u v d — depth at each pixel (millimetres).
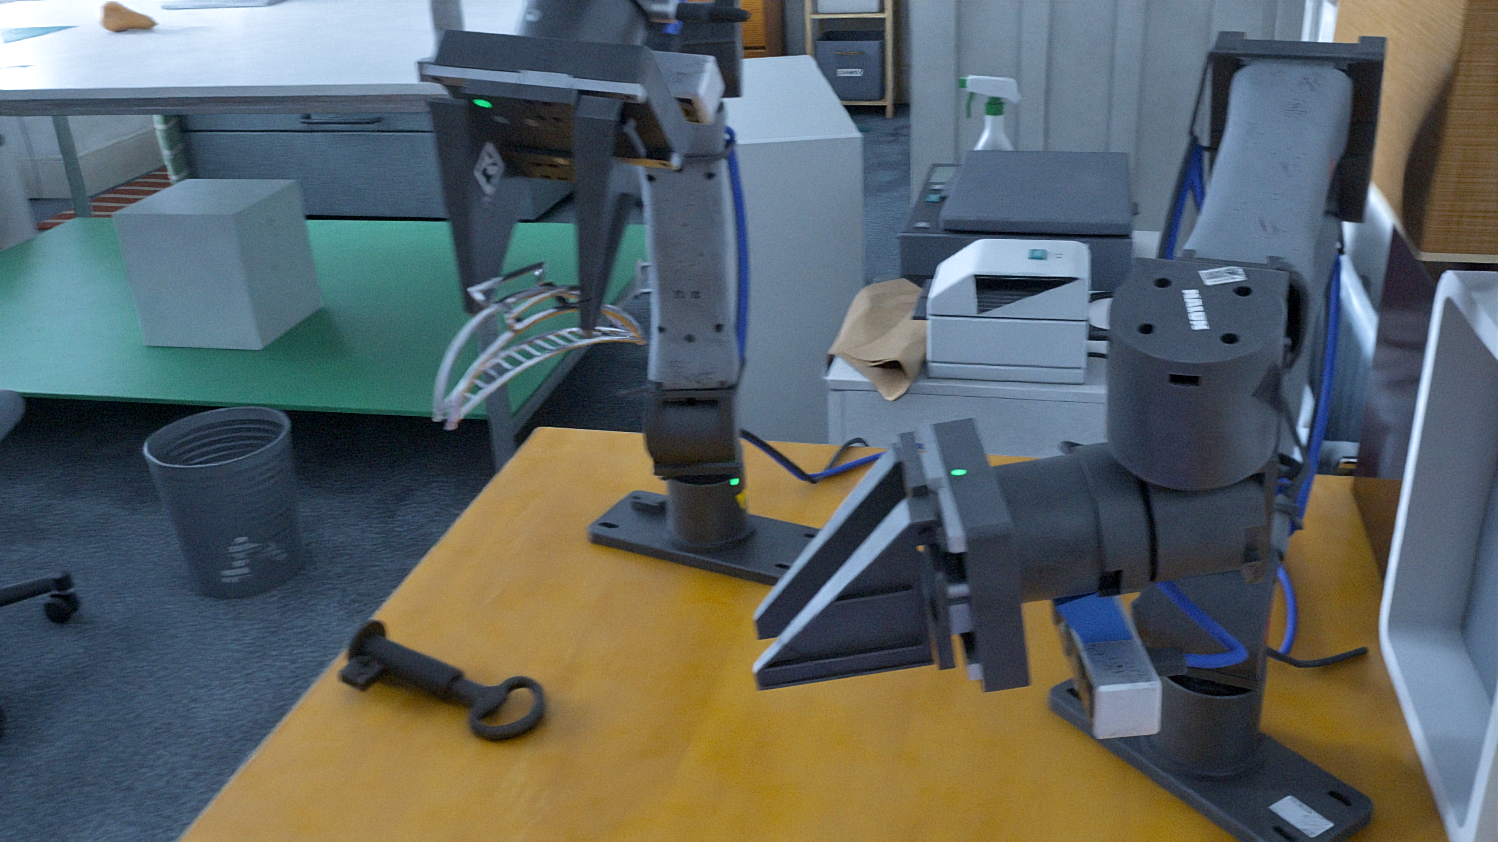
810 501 1105
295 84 2286
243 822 780
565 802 785
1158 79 2982
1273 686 852
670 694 876
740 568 997
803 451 1189
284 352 2879
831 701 861
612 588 997
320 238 3649
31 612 2394
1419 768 775
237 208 2811
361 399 2628
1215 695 752
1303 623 914
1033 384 1557
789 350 2285
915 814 762
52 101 2408
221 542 2554
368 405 2599
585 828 764
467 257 600
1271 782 756
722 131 886
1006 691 862
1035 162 2108
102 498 2793
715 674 893
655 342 945
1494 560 808
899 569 524
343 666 921
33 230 4456
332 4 3257
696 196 900
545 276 3260
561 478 1163
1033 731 824
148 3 3493
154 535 2637
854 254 2222
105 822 1876
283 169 4497
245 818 783
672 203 902
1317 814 730
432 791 799
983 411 1571
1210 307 474
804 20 5851
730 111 2355
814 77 2602
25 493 2831
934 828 751
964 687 868
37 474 2913
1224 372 454
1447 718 793
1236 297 476
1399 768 776
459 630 955
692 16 600
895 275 1871
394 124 4333
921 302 1619
